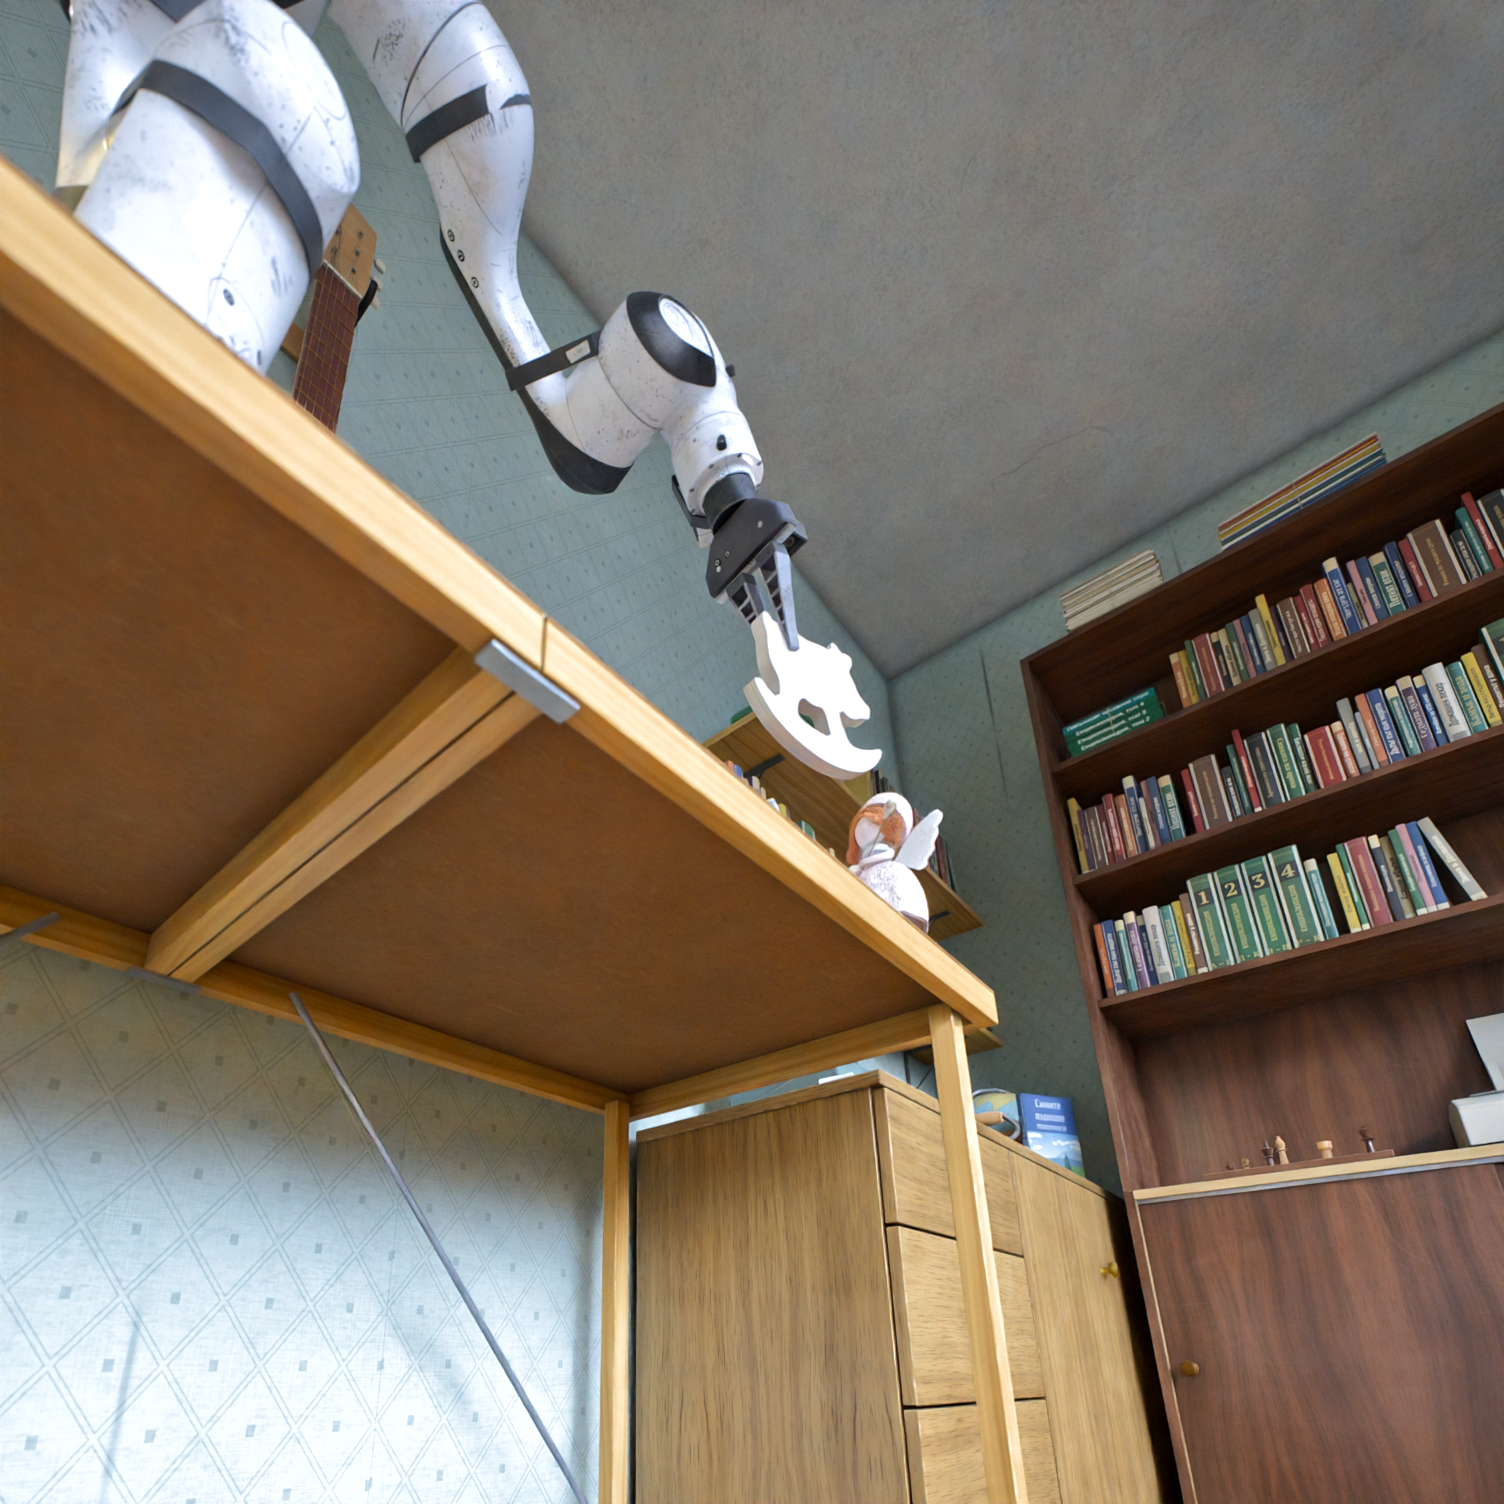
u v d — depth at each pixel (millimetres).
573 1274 1152
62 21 995
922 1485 875
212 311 480
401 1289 951
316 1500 830
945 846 2297
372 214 1345
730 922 763
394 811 553
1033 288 1789
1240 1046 1838
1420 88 1512
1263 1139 1768
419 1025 981
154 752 550
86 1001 777
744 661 2008
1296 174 1621
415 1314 957
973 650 2608
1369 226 1695
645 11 1421
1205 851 1776
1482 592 1537
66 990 766
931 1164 1074
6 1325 679
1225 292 1798
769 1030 1005
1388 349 1900
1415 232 1704
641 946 805
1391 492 1701
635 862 672
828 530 2302
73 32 521
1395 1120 1632
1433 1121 1594
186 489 387
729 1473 1031
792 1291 1035
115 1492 708
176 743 542
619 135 1564
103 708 513
